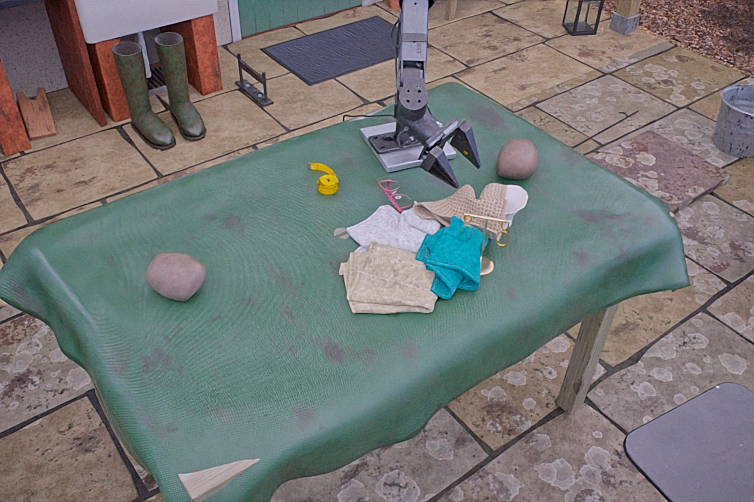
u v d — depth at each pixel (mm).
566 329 1502
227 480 1089
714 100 3498
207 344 1286
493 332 1335
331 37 3926
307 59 3725
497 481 1900
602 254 1483
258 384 1214
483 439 1998
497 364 1395
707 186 2880
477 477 1907
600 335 1846
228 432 1136
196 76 3389
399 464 1931
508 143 1697
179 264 1349
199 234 1520
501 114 1894
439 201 1541
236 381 1220
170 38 3071
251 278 1420
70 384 2110
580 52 3872
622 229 1550
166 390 1189
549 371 2187
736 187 2946
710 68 3761
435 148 1494
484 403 2091
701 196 2875
